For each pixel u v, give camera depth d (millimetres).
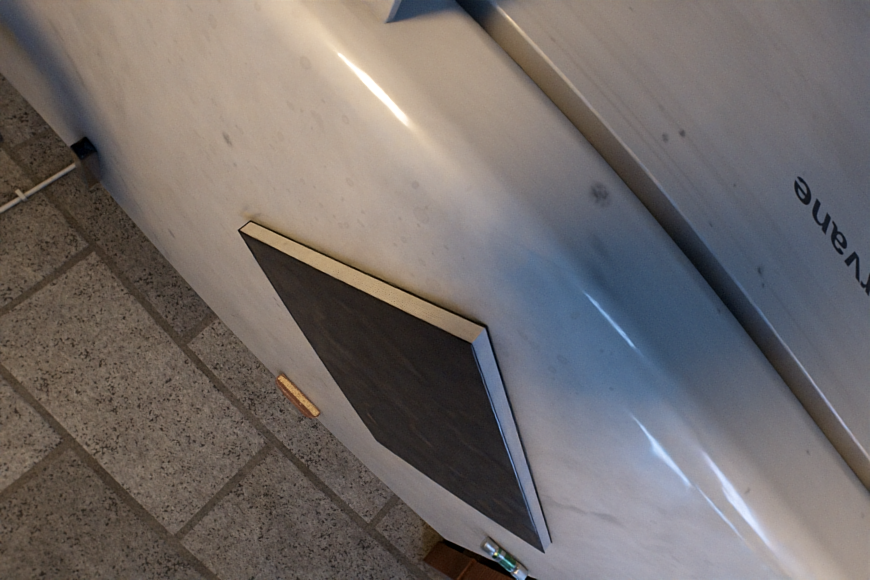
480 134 154
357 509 862
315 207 216
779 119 241
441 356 207
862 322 224
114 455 734
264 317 444
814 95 267
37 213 775
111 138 404
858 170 266
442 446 302
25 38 381
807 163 241
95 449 725
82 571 675
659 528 211
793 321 200
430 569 881
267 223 271
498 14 180
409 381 256
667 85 207
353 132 160
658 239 173
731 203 202
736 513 167
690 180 195
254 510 796
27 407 701
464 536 562
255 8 149
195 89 218
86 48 288
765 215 211
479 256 161
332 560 821
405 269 200
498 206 152
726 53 237
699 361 165
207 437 799
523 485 264
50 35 324
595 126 187
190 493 764
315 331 312
